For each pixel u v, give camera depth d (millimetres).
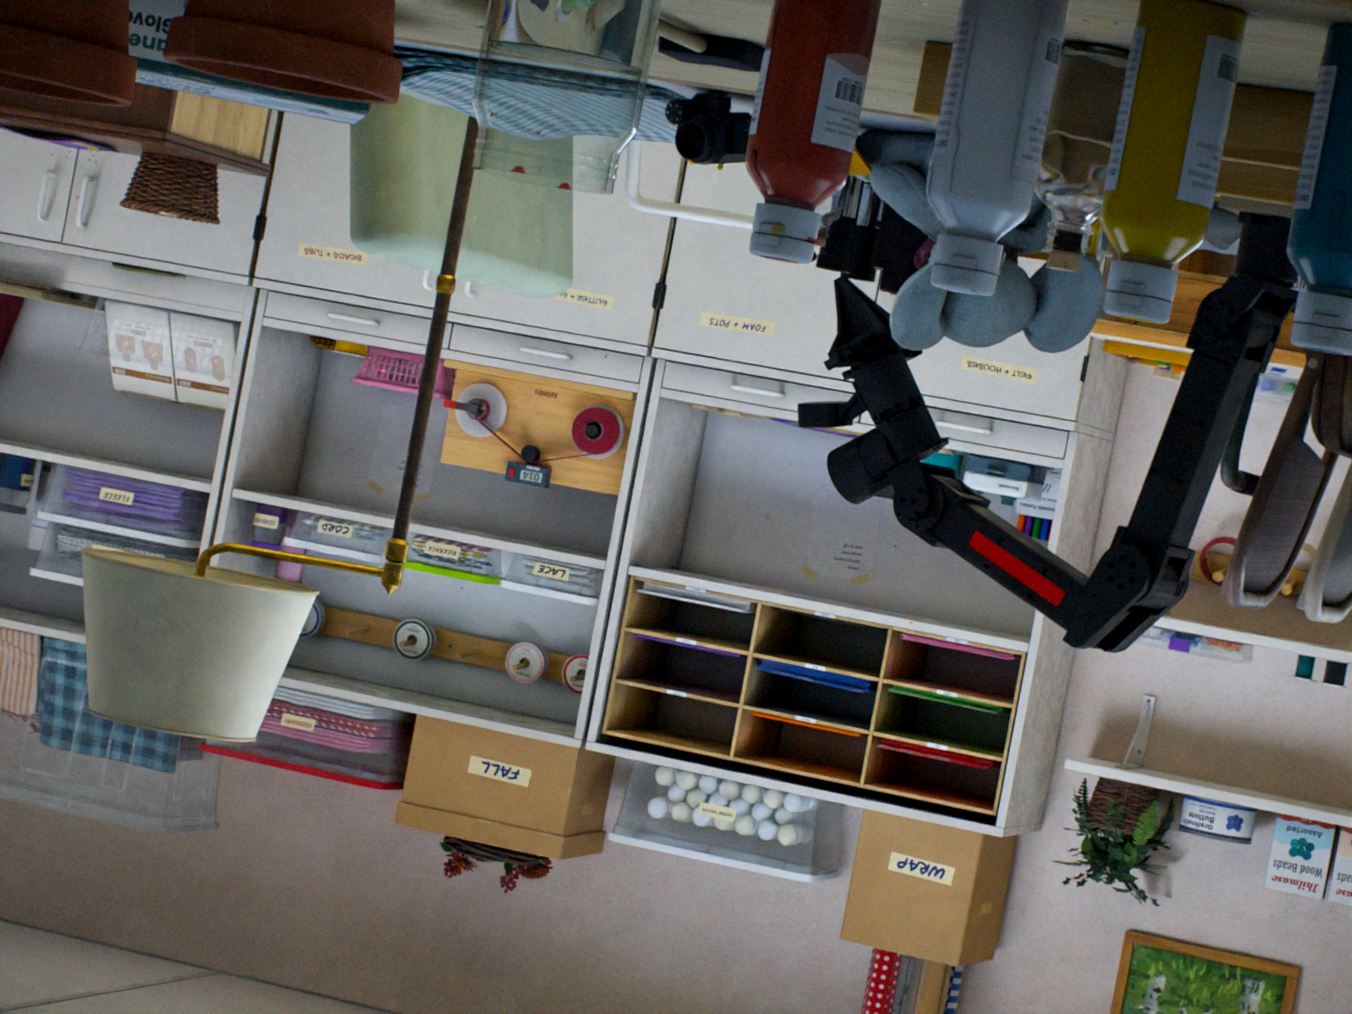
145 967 7982
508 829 7596
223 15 1656
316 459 8076
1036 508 7533
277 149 7760
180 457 8171
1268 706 7465
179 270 7790
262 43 1644
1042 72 1570
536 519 7922
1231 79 1542
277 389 7902
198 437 8160
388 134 5702
